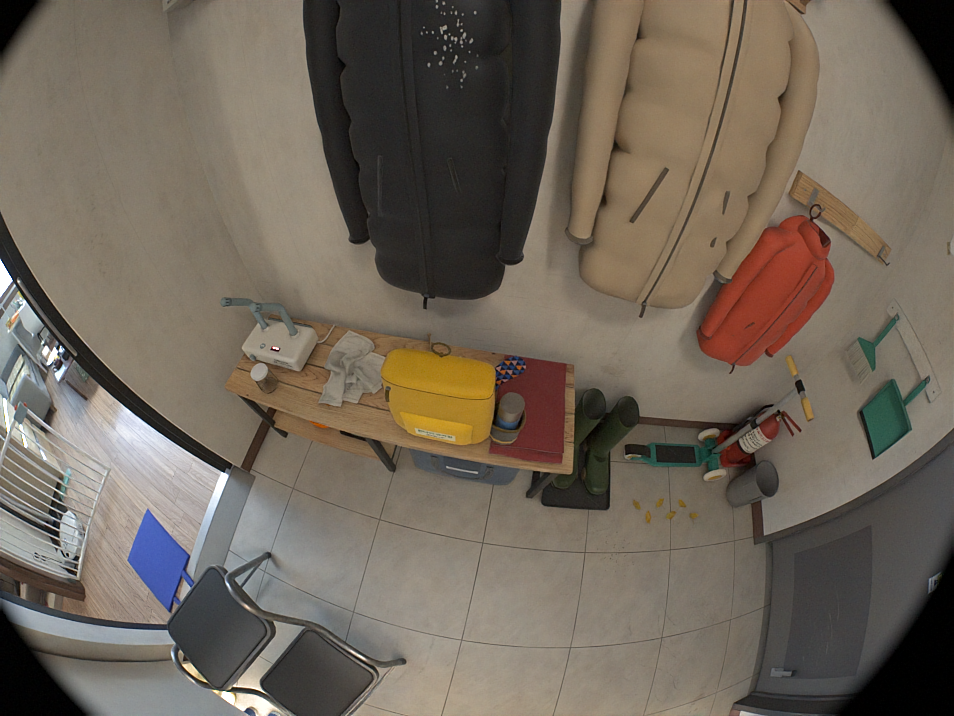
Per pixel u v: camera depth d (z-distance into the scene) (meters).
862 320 0.491
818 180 0.346
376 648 0.689
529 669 0.637
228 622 0.429
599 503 1.064
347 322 1.127
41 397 0.827
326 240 0.843
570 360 1.038
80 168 0.262
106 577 0.483
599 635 0.702
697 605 0.693
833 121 0.224
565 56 0.398
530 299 0.870
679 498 1.035
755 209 0.385
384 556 0.940
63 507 0.579
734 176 0.345
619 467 1.162
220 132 0.585
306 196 0.734
